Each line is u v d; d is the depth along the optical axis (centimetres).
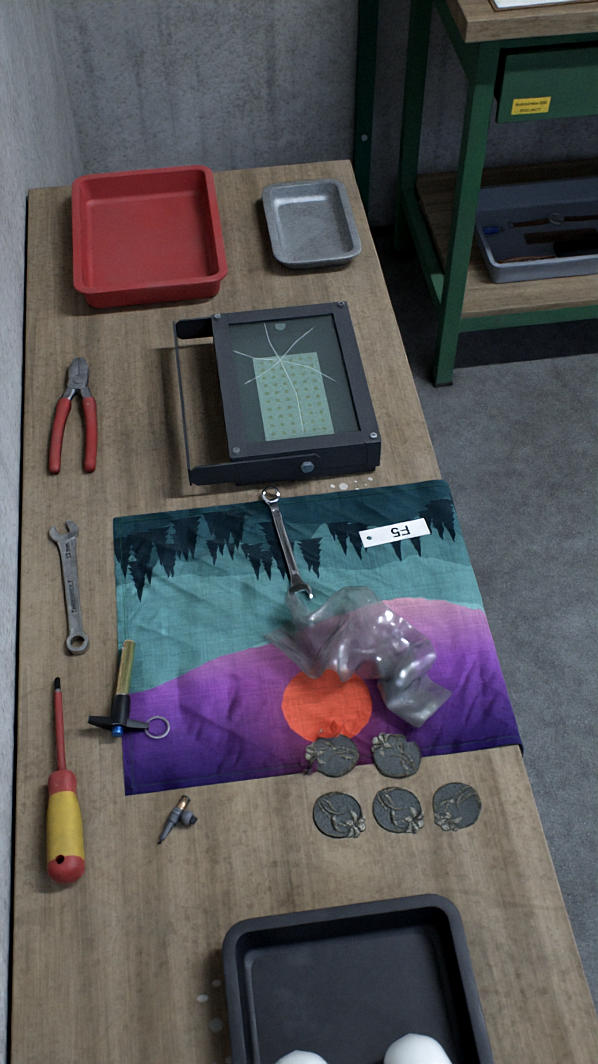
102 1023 88.2
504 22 181.6
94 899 94.4
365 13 241.0
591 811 191.2
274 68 252.5
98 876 95.6
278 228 149.8
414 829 97.6
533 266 240.8
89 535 118.6
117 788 100.6
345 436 119.7
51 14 229.4
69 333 138.5
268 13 242.0
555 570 222.8
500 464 240.5
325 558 116.1
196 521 119.5
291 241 148.4
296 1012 88.1
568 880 183.8
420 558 115.9
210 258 146.4
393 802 99.2
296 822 98.3
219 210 153.6
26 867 96.2
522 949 91.2
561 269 242.7
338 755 102.0
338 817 98.4
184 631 110.8
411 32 237.7
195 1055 86.6
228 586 114.1
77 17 237.1
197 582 114.5
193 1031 87.7
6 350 126.3
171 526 119.1
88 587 114.4
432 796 99.6
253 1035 87.0
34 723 104.8
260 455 118.3
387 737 103.0
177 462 124.9
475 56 191.7
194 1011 88.6
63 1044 87.3
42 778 101.3
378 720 104.3
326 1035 87.0
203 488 122.5
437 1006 88.2
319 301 141.5
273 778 101.0
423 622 111.0
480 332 266.6
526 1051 86.4
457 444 244.3
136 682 107.3
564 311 242.2
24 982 90.2
